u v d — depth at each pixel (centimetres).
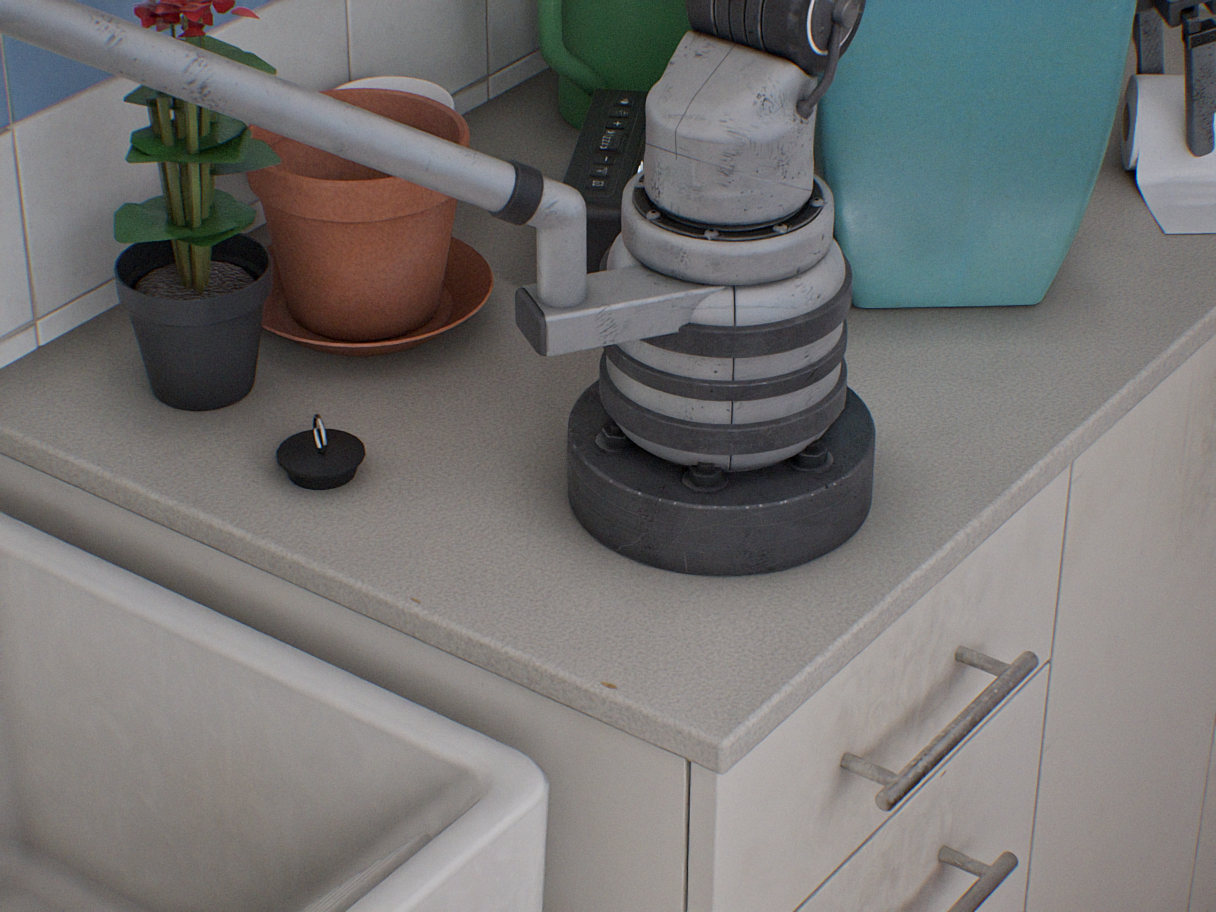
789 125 148.6
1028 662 167.6
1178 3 187.6
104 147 177.6
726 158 148.2
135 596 162.3
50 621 167.2
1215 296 185.0
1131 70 215.2
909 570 157.8
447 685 157.5
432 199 172.7
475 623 153.3
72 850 176.3
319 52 192.0
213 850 167.1
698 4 150.3
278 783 160.5
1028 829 189.1
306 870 162.4
